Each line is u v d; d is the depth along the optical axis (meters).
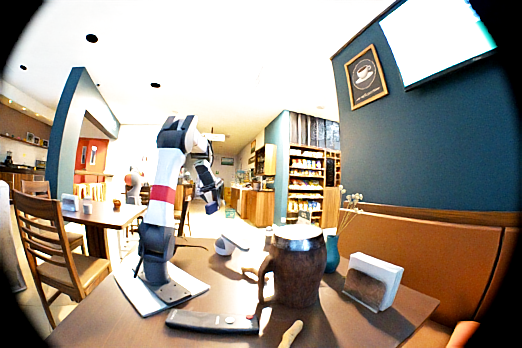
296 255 0.305
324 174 4.000
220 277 0.438
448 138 0.458
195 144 0.583
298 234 0.339
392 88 0.768
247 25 1.511
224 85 2.900
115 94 2.786
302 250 0.306
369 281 0.284
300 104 3.506
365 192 1.007
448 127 0.452
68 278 0.421
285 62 2.175
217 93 3.202
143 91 2.880
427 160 0.584
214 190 0.704
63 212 0.640
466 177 0.365
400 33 0.543
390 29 0.599
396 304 0.235
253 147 6.464
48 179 1.369
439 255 0.385
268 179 4.366
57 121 1.444
